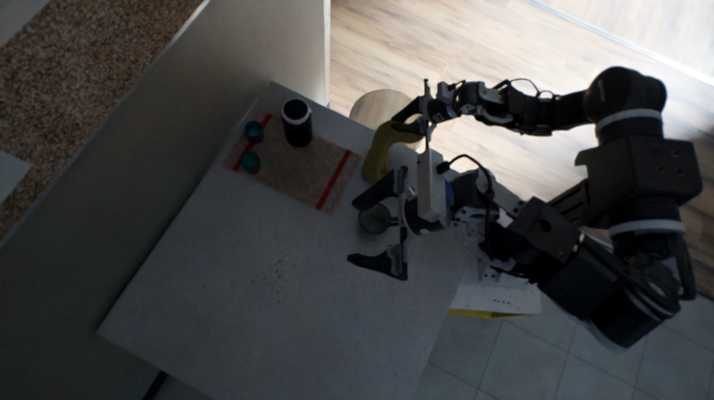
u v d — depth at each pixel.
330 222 1.069
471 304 1.296
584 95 0.788
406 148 1.156
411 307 1.016
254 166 1.041
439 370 1.667
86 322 0.906
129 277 0.987
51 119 0.558
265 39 1.061
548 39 2.269
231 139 1.121
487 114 0.830
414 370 0.969
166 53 0.740
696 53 2.325
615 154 0.669
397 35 2.193
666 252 0.599
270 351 0.957
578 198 0.806
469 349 1.704
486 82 2.143
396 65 2.131
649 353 1.759
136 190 0.849
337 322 0.990
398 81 2.100
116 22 0.582
